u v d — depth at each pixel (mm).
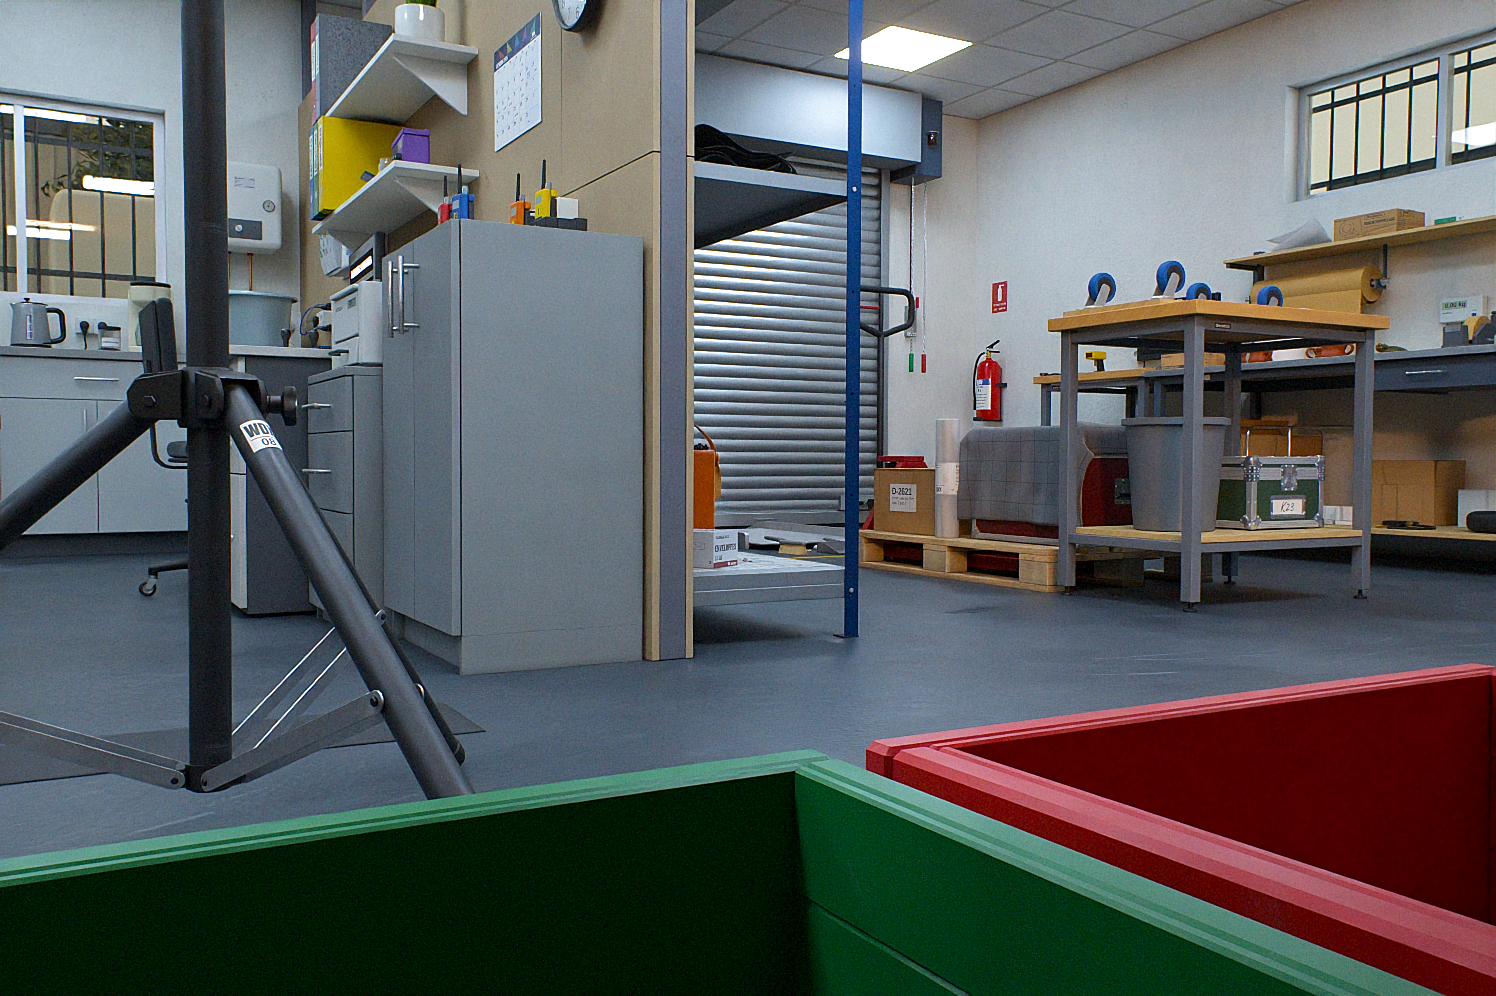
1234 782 373
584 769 1760
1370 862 406
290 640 2984
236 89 6132
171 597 3883
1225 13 6428
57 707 2192
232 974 235
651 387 2676
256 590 3386
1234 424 4396
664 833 279
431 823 253
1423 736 418
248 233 5919
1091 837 253
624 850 274
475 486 2508
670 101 2673
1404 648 2942
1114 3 6282
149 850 233
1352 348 5431
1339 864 398
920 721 2090
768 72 7200
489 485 2522
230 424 1145
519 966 263
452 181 3776
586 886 270
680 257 2695
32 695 2301
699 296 7357
